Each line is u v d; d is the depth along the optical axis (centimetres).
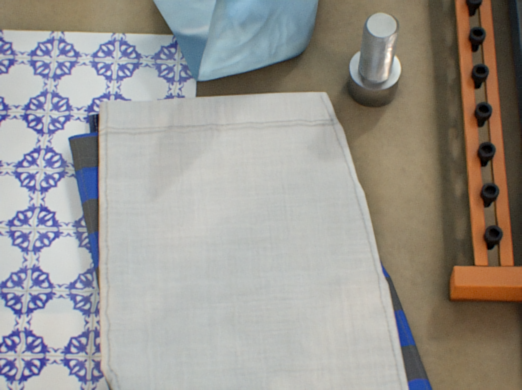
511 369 66.2
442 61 74.9
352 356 65.1
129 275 66.6
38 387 65.4
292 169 70.1
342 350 65.2
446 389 65.7
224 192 69.4
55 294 67.8
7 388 65.4
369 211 70.3
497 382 65.9
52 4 76.6
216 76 72.4
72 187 70.8
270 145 70.7
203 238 68.0
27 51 75.0
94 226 68.5
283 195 69.3
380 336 65.6
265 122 71.4
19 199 70.5
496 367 66.2
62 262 68.7
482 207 67.8
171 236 68.0
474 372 66.1
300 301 66.5
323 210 68.9
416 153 72.0
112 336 64.7
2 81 74.0
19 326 66.9
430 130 72.7
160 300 66.1
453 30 75.9
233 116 71.6
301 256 67.7
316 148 70.7
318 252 67.8
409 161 71.8
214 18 67.3
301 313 66.2
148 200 69.0
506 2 76.8
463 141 72.4
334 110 73.3
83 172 70.0
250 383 64.4
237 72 72.7
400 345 65.9
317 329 65.8
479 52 75.2
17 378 65.7
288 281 67.0
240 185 69.6
